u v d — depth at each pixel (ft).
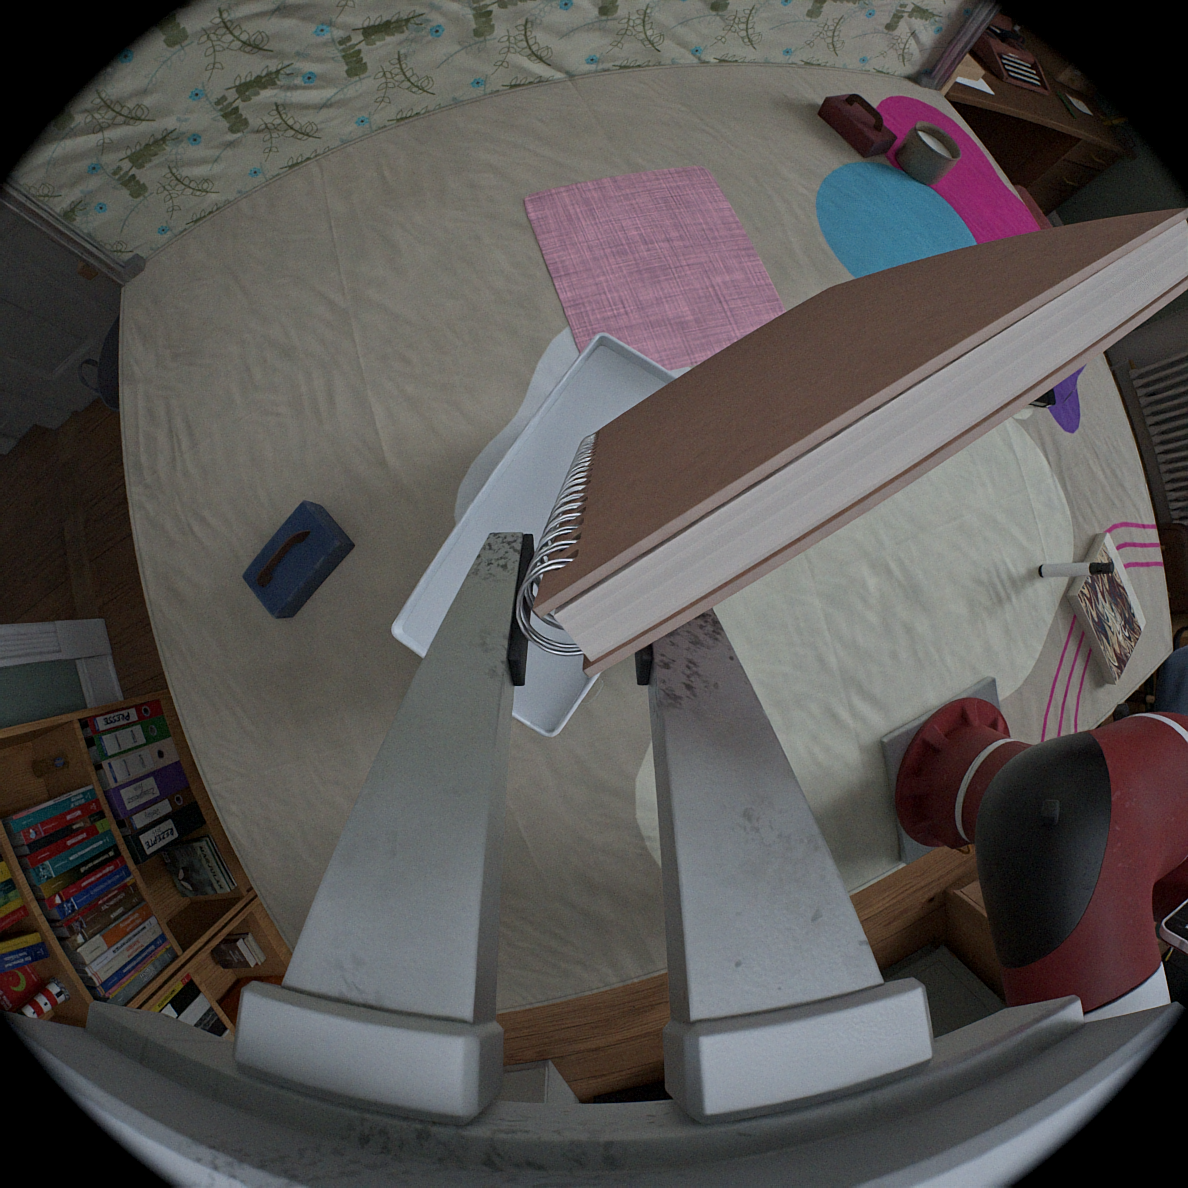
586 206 1.783
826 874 0.175
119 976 2.205
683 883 0.177
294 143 1.589
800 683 1.824
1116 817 0.571
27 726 2.358
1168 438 4.022
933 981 3.981
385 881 0.174
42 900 1.911
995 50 1.962
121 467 4.371
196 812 4.066
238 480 1.756
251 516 1.760
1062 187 3.439
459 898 0.171
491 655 0.261
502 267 1.780
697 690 0.246
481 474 1.786
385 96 1.552
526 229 1.781
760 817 0.196
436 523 1.782
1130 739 0.690
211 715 1.759
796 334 0.414
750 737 0.225
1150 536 1.892
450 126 1.763
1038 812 0.692
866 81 1.823
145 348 1.729
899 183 1.828
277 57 1.070
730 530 0.203
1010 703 1.857
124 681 4.395
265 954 4.172
